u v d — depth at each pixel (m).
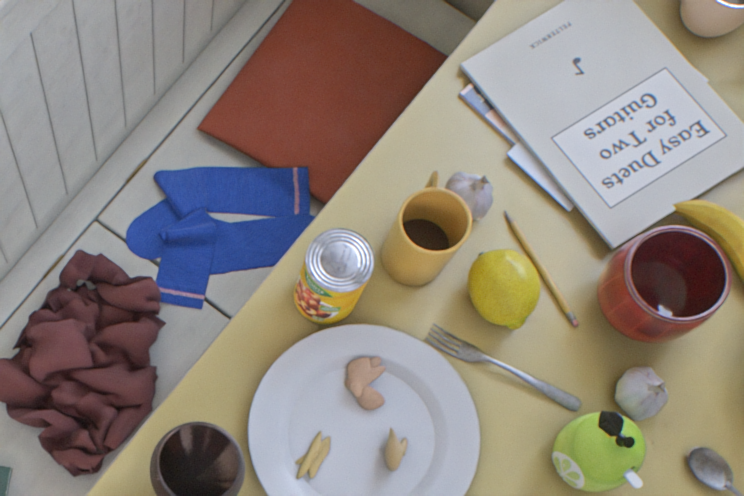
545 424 1.044
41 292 1.430
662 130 1.086
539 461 1.037
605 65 1.107
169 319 1.414
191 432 1.011
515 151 1.098
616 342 1.059
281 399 1.045
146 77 1.388
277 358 1.071
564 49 1.114
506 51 1.118
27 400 1.355
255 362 1.071
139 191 1.455
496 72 1.113
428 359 1.043
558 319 1.066
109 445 1.305
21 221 1.358
